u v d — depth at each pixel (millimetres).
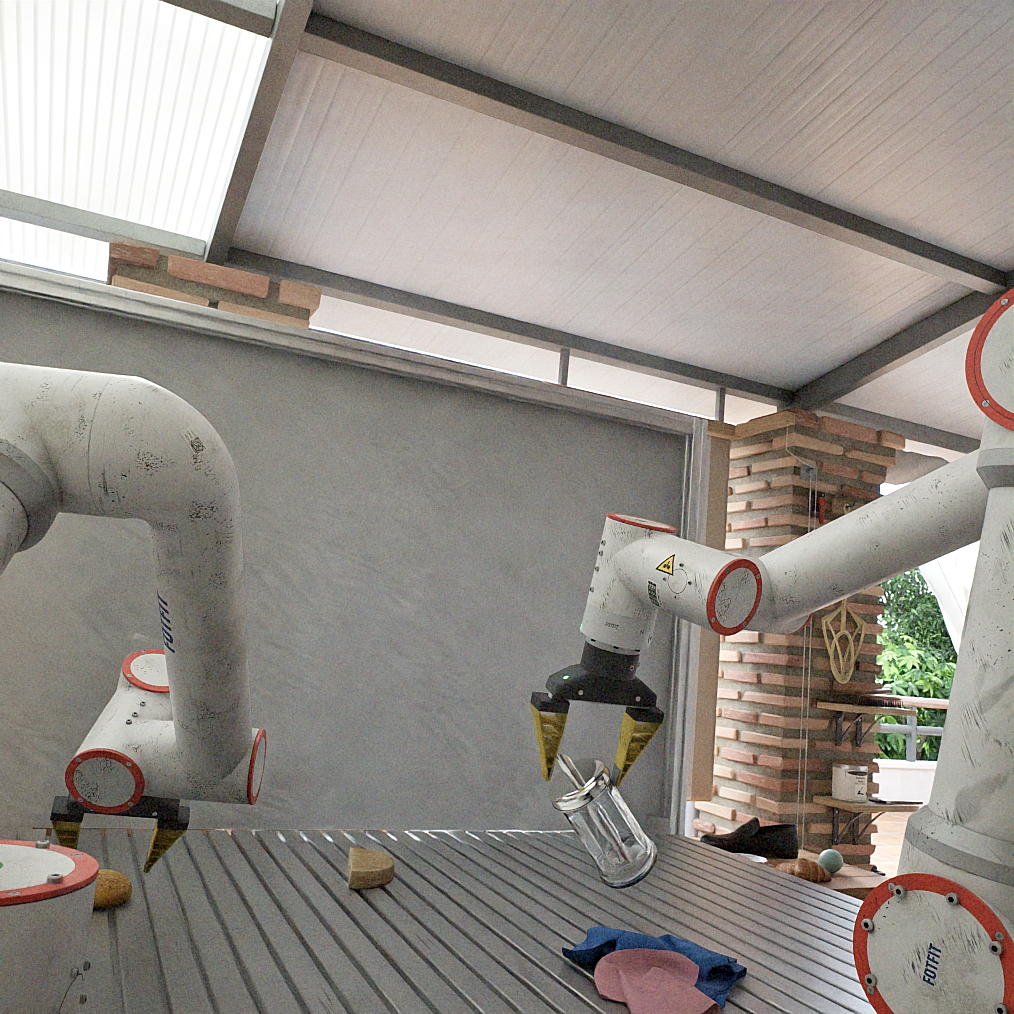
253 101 1916
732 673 3186
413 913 1237
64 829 1093
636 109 2046
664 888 1495
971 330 2961
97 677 1571
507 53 1897
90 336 1626
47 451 683
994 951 580
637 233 2484
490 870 1515
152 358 1666
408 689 1806
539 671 1930
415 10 1796
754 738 3036
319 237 2512
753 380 3317
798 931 1309
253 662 1690
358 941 1098
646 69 1935
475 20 1818
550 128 2036
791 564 934
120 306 1612
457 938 1143
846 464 3169
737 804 3084
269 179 2282
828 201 2346
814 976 1126
